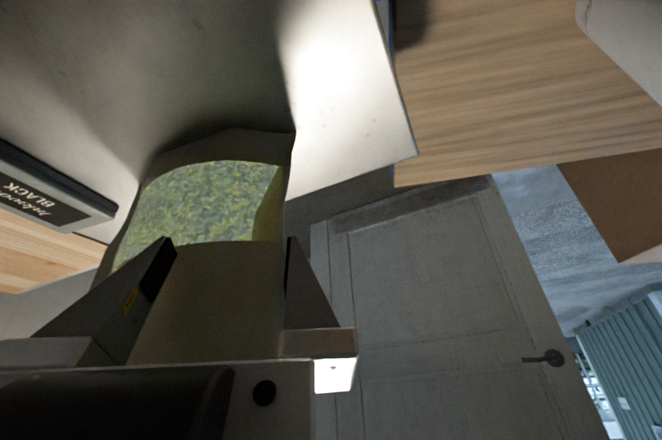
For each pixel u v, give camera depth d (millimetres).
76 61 162
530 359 1052
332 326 107
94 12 143
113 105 186
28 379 60
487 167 415
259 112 198
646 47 187
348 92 189
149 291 127
